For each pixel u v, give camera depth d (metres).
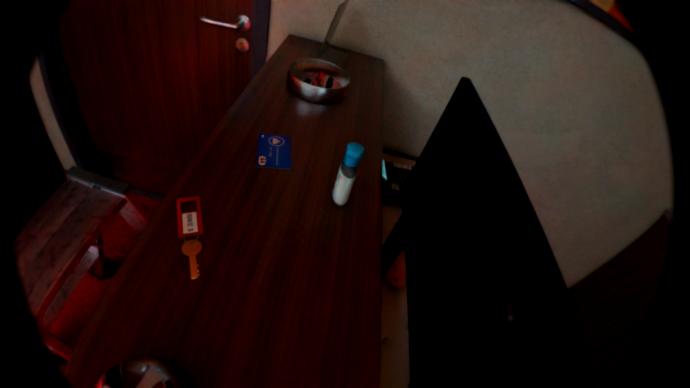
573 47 0.773
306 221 0.396
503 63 0.843
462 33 0.801
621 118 0.897
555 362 0.212
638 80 0.789
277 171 0.448
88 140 1.354
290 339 0.290
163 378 0.207
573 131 0.966
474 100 0.480
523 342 0.254
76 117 1.246
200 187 0.394
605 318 1.384
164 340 0.259
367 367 0.287
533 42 0.786
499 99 0.926
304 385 0.263
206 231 0.351
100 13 0.915
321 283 0.340
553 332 0.224
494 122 0.988
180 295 0.292
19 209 1.132
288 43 0.803
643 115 0.869
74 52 1.028
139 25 0.949
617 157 1.009
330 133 0.549
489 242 0.327
